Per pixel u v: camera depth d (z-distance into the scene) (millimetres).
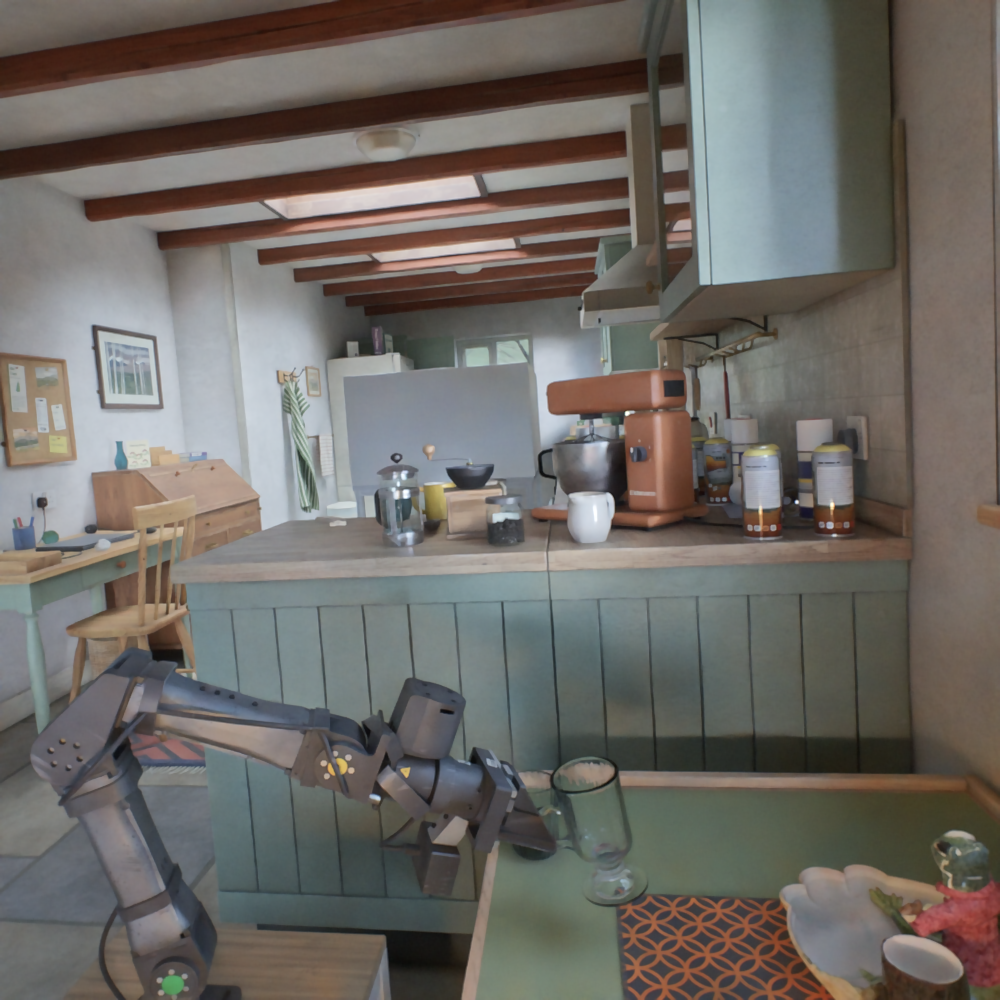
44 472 3427
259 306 5083
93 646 3375
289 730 750
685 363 3521
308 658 1501
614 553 1362
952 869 702
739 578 1348
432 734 766
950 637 1179
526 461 3646
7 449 3194
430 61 2611
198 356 4633
